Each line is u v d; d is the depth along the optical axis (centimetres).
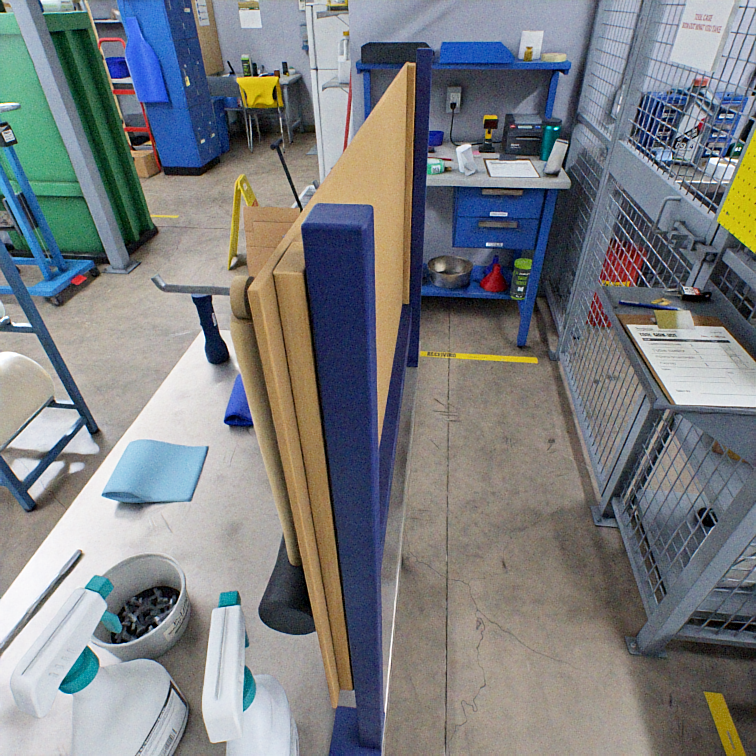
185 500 81.2
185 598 63.1
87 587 41.5
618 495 174.7
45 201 346.2
